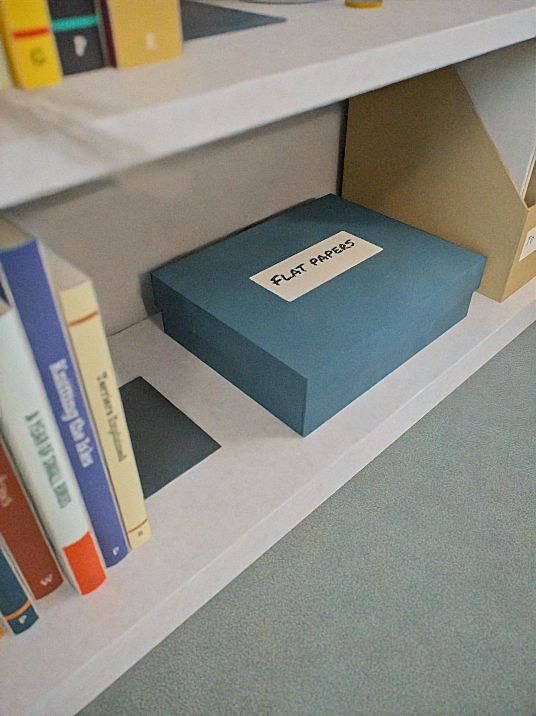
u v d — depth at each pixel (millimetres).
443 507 519
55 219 487
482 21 317
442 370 543
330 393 465
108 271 549
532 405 618
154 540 406
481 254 618
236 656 422
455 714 391
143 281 585
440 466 555
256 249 578
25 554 344
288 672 413
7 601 334
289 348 456
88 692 391
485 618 441
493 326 595
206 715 392
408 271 543
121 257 552
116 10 229
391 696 400
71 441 310
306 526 505
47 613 366
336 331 473
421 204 646
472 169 582
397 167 647
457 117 569
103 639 354
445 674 411
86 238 516
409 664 416
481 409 614
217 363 533
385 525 505
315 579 467
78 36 228
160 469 452
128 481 361
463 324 598
